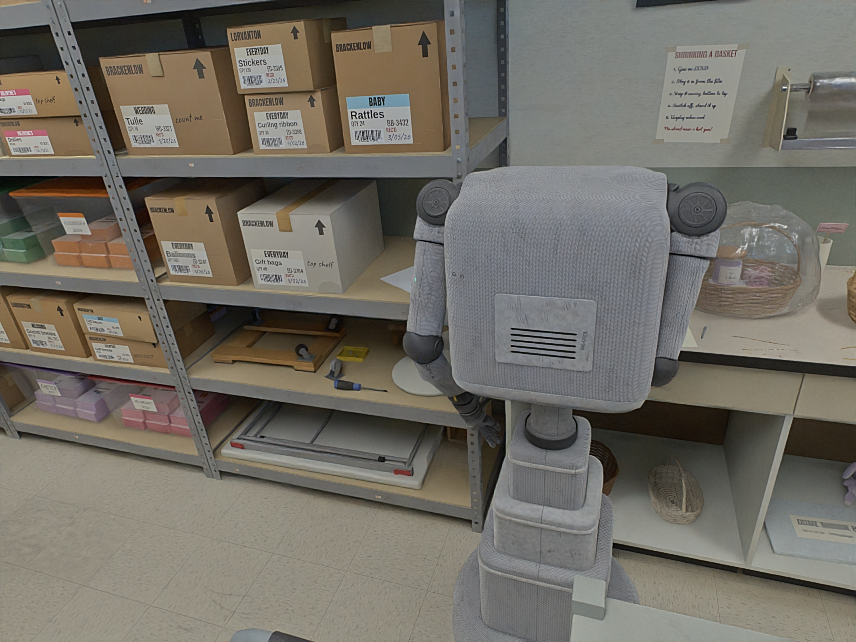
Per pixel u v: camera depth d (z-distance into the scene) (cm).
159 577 208.2
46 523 236.7
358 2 195.3
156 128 178.0
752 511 178.3
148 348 229.5
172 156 178.6
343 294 185.3
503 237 104.7
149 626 191.1
